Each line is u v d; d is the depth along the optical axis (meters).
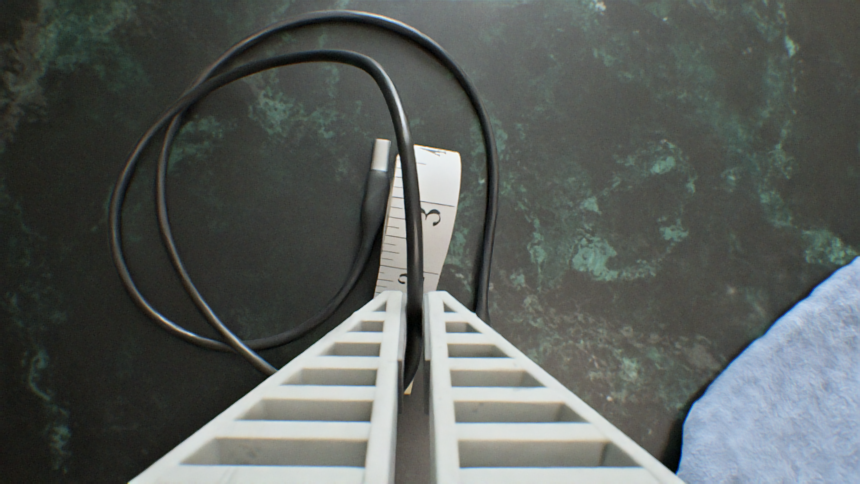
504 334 0.201
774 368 0.207
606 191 0.219
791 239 0.228
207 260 0.191
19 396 0.173
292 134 0.204
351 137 0.207
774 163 0.234
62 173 0.189
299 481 0.067
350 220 0.201
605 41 0.232
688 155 0.228
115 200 0.186
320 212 0.200
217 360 0.185
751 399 0.201
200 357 0.184
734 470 0.186
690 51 0.238
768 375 0.206
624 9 0.237
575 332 0.206
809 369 0.210
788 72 0.244
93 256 0.185
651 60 0.234
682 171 0.226
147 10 0.205
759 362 0.207
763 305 0.220
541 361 0.202
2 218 0.183
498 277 0.205
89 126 0.193
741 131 0.234
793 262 0.226
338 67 0.212
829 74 0.248
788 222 0.229
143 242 0.188
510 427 0.079
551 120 0.221
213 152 0.198
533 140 0.218
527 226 0.211
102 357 0.179
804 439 0.200
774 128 0.237
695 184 0.226
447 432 0.077
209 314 0.182
